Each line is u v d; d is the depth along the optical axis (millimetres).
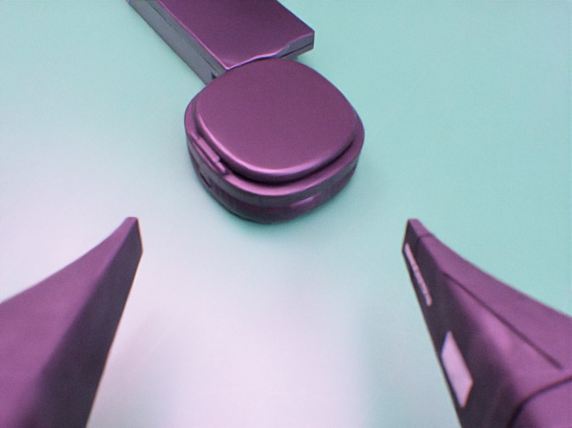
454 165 231
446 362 114
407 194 219
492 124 249
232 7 248
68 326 96
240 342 175
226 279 189
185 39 240
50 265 187
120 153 220
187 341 174
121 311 128
